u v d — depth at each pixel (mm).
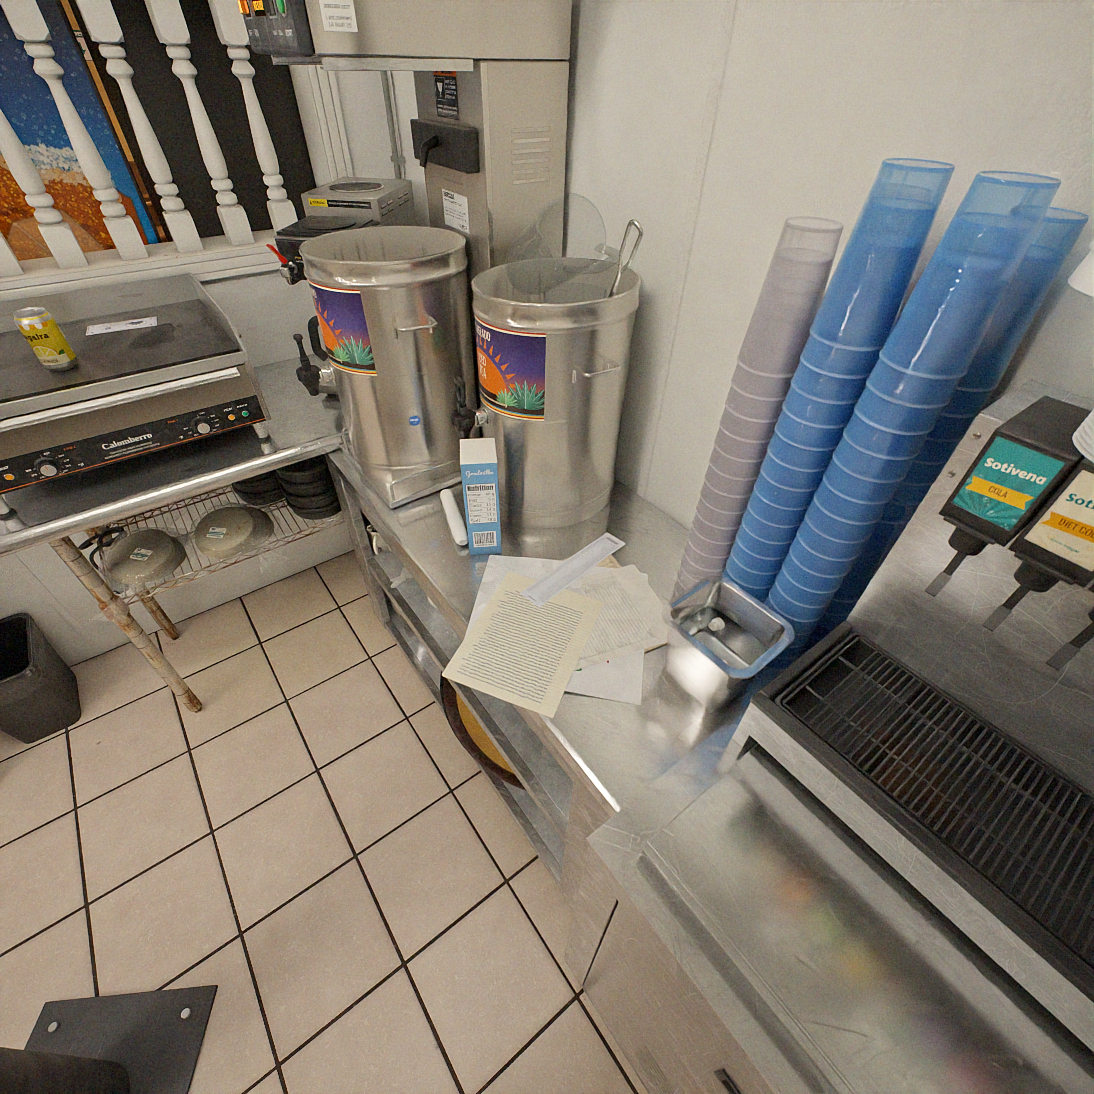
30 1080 934
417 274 1030
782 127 769
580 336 955
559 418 1058
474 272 1175
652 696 931
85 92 1351
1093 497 442
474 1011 1279
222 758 1716
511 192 1058
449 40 859
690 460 1177
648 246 1038
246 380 1298
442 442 1292
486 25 877
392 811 1608
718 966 602
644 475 1317
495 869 1501
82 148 1285
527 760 1231
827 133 728
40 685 1636
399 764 1714
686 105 868
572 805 967
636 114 945
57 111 1341
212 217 1610
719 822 696
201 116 1377
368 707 1858
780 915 622
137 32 1325
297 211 1728
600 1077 1201
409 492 1305
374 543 1642
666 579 1138
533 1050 1232
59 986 1297
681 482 1227
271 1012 1270
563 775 1207
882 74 658
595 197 1094
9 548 1135
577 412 1060
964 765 731
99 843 1529
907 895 640
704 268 960
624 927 742
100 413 1161
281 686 1913
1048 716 646
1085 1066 534
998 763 662
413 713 1847
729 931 610
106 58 1319
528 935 1390
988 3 566
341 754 1735
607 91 973
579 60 994
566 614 1053
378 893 1452
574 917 966
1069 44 534
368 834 1560
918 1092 518
